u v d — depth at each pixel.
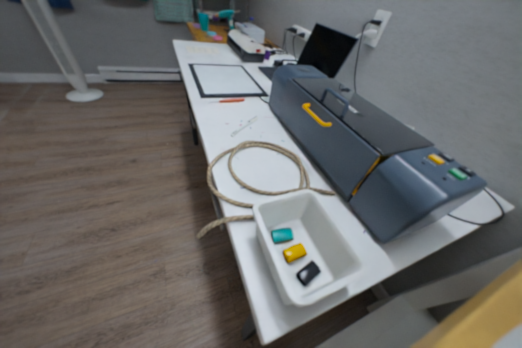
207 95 0.687
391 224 0.332
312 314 0.273
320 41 0.916
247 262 0.310
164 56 2.248
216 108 0.646
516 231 0.530
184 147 1.622
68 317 0.783
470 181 0.304
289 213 0.353
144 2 1.884
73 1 1.717
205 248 1.060
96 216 1.093
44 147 1.392
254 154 0.506
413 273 0.819
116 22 1.908
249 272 0.300
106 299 0.841
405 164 0.317
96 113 1.769
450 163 0.334
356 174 0.375
